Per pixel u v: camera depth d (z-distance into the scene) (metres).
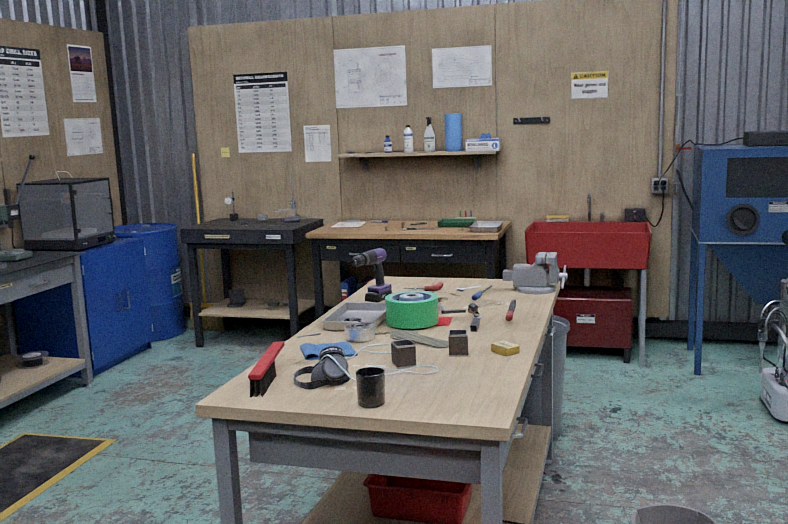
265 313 5.868
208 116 6.293
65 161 5.937
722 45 5.295
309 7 6.040
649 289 5.595
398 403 2.198
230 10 6.221
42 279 4.744
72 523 3.406
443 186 5.868
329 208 6.156
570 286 5.613
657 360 5.286
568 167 5.589
